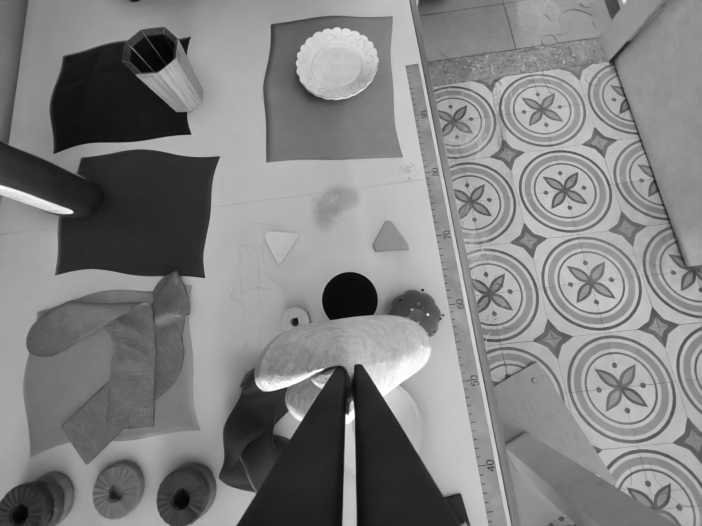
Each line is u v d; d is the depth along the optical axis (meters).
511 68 1.518
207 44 0.565
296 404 0.221
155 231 0.494
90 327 0.459
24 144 0.544
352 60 0.517
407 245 0.460
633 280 1.277
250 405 0.421
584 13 1.558
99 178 0.520
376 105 0.516
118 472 0.410
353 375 0.143
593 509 0.722
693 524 1.094
